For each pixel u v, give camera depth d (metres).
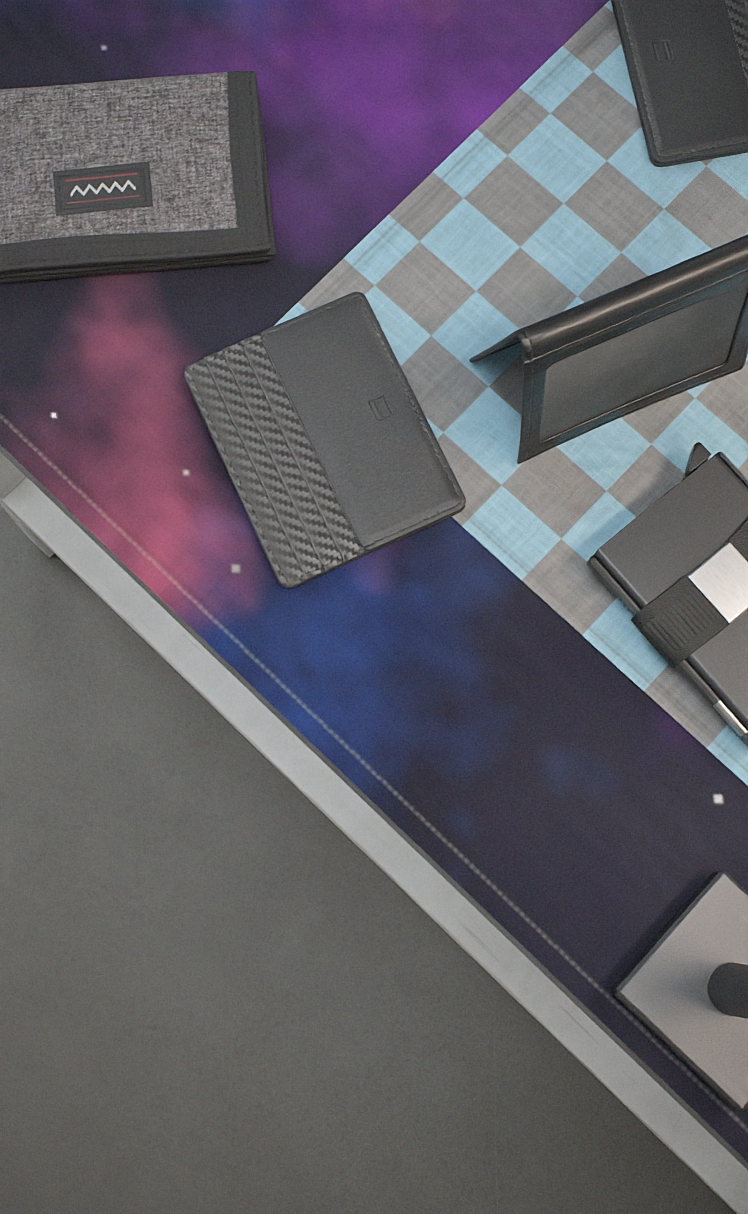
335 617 0.555
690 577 0.538
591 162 0.596
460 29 0.610
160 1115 1.287
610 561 0.543
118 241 0.573
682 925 0.519
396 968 1.315
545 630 0.554
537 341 0.493
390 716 0.547
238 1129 1.285
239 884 1.331
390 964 1.316
